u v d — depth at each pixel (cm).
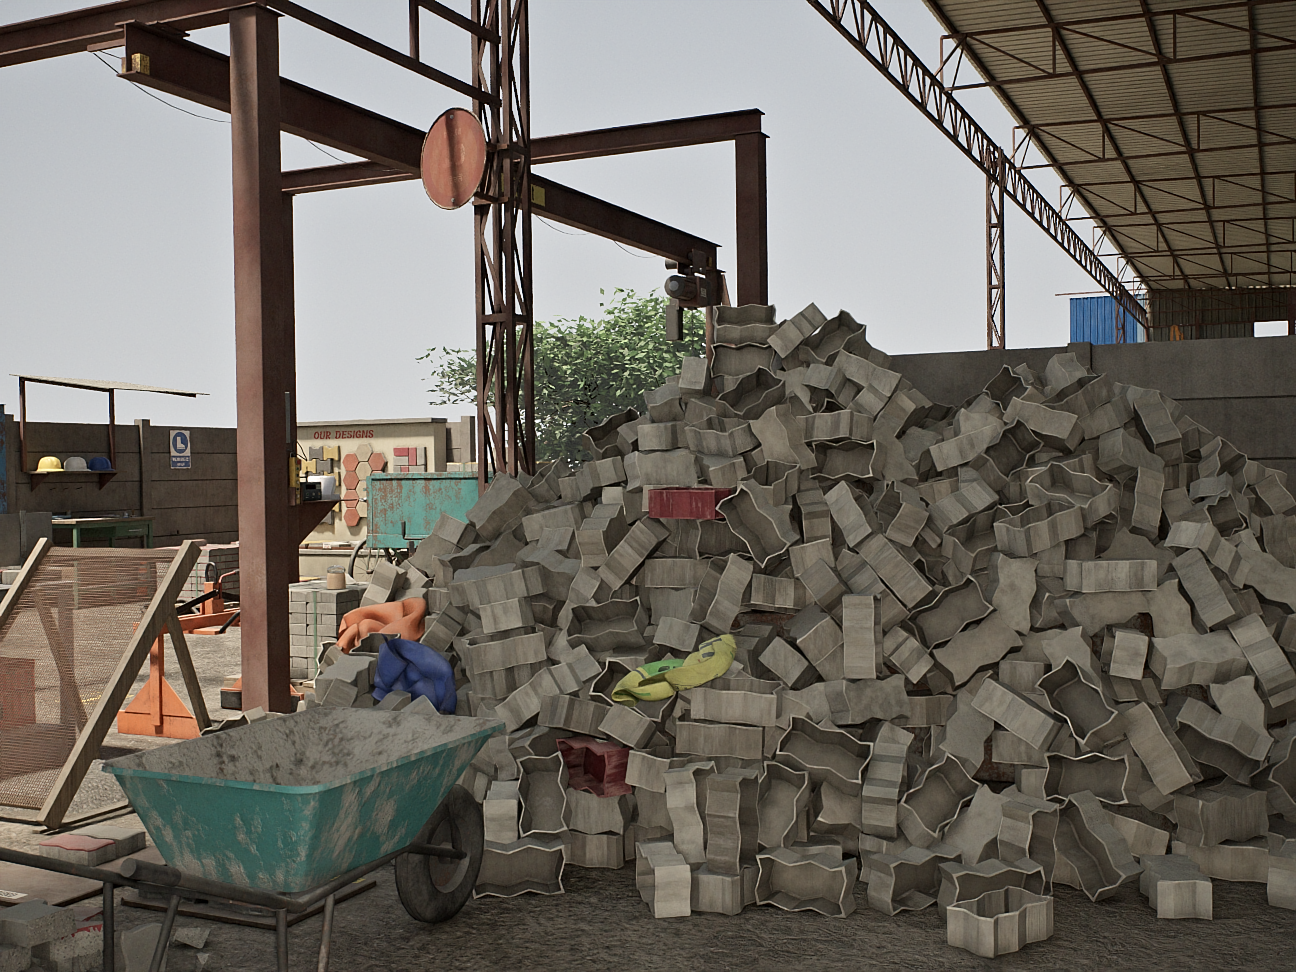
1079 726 424.7
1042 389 576.1
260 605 626.6
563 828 411.5
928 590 458.9
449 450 1488.8
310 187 1020.3
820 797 417.2
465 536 602.5
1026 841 386.5
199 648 987.8
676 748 423.6
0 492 1281.3
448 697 511.5
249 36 622.8
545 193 1003.5
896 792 402.5
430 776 330.3
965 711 445.3
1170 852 437.7
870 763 416.6
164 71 661.0
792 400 566.5
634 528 487.5
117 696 504.9
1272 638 442.4
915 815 400.6
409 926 376.4
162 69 659.8
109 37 665.9
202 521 1528.7
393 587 610.3
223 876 305.3
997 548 480.2
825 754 423.6
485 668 483.8
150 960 335.7
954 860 395.7
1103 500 472.9
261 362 623.7
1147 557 486.1
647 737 423.2
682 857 389.8
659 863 386.2
